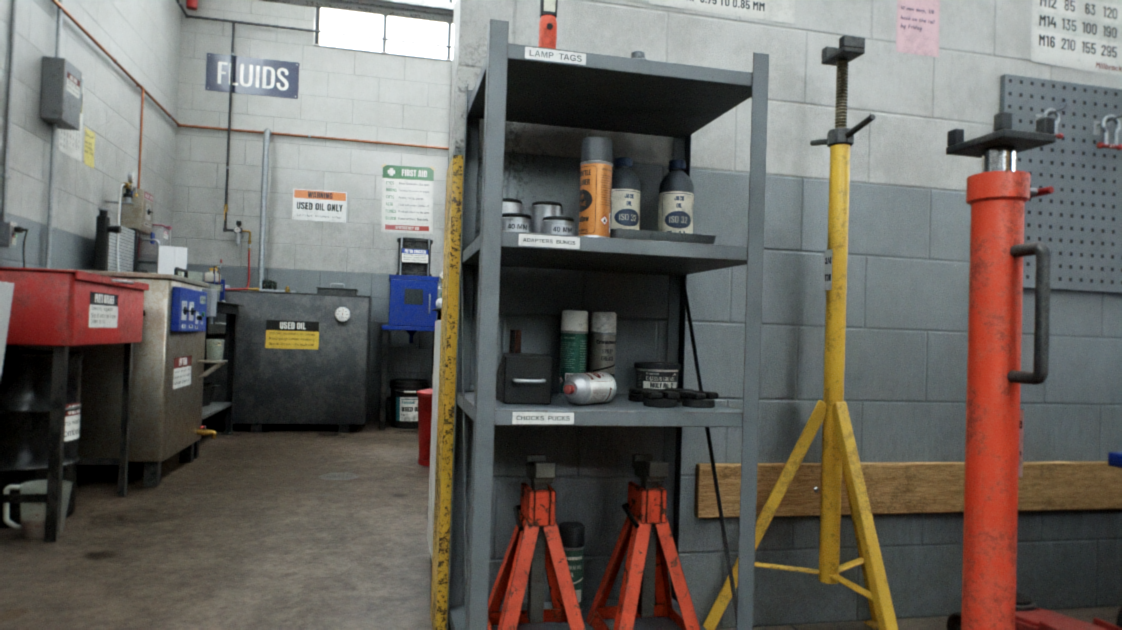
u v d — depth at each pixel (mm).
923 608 2165
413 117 6395
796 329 2086
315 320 5503
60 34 3773
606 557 1958
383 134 6339
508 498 1903
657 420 1517
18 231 3334
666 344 2001
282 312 5454
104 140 4499
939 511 2151
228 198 6063
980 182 1361
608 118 1836
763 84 1572
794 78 2093
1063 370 2282
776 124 2079
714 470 1748
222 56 6061
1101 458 2310
